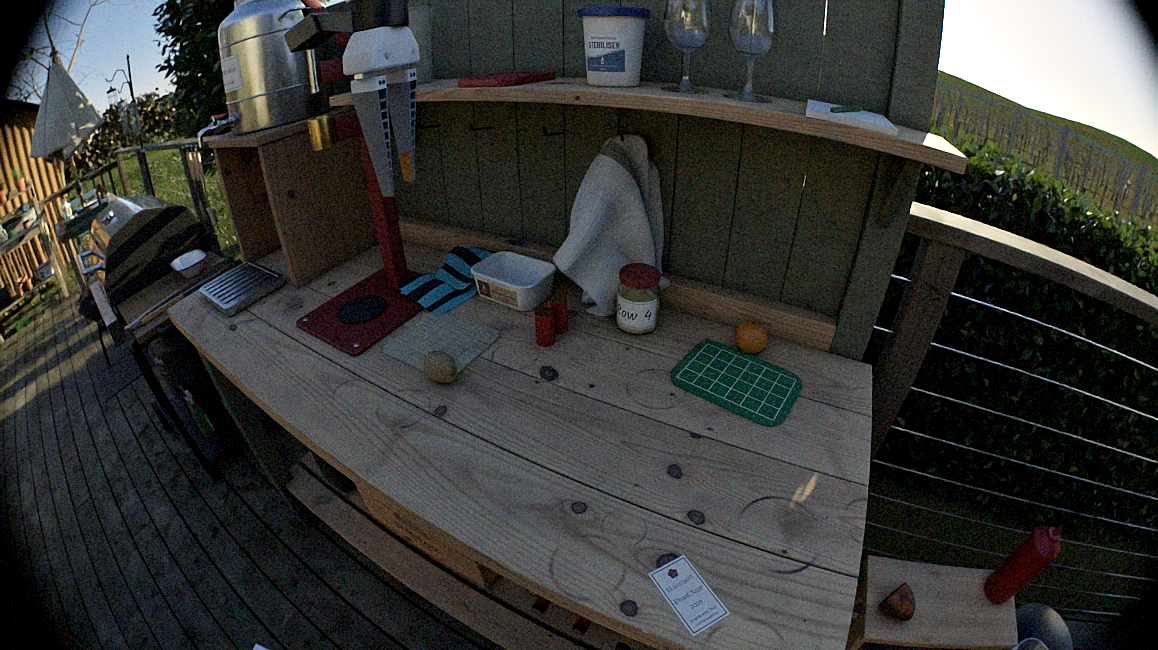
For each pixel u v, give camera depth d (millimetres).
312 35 347
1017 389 1165
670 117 696
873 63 512
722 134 672
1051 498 1215
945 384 1248
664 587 411
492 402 633
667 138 716
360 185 981
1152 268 668
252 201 973
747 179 689
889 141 417
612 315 816
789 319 734
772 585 404
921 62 454
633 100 534
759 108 472
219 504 1313
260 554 1183
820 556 425
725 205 728
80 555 921
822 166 622
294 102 781
